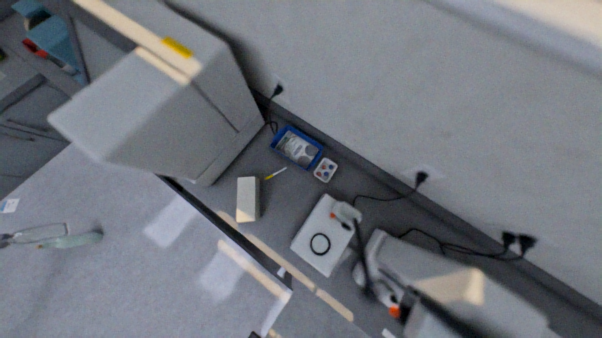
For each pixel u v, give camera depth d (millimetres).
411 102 327
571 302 616
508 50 194
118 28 392
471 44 208
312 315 1337
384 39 262
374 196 714
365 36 275
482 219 524
